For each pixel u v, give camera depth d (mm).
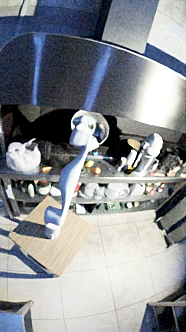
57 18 807
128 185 1935
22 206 1735
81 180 1250
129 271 1423
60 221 652
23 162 1077
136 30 662
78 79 832
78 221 988
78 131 709
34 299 980
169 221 1770
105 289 1216
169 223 1767
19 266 1231
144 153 1253
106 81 863
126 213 2119
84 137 709
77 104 953
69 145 1371
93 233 1778
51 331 710
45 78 796
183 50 1032
